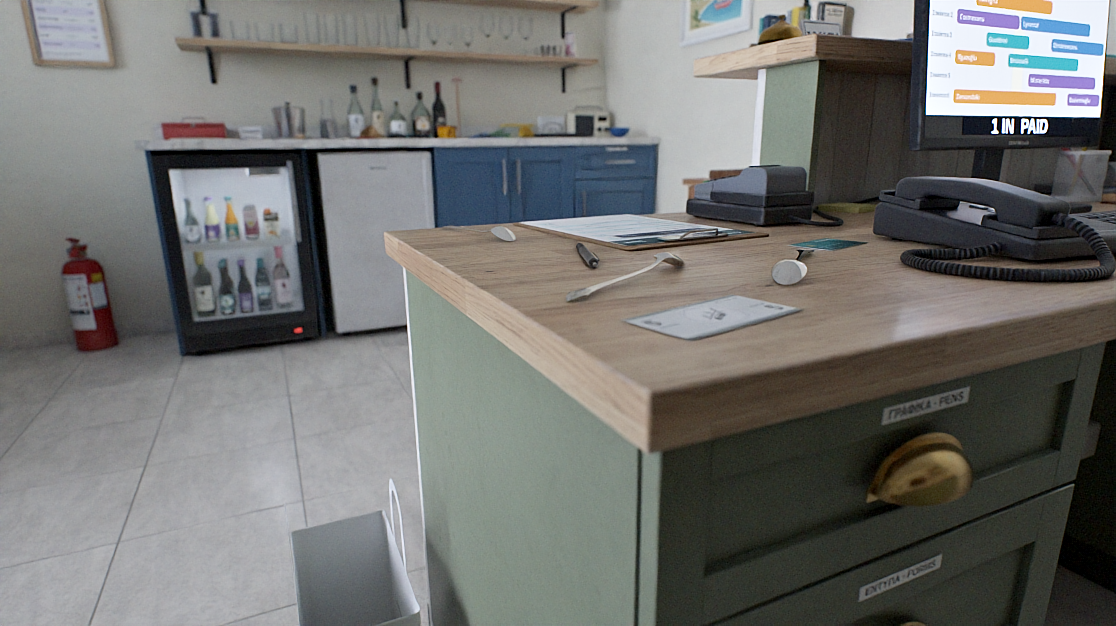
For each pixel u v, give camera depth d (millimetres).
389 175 2881
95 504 1606
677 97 3219
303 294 2841
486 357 610
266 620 1199
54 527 1509
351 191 2828
